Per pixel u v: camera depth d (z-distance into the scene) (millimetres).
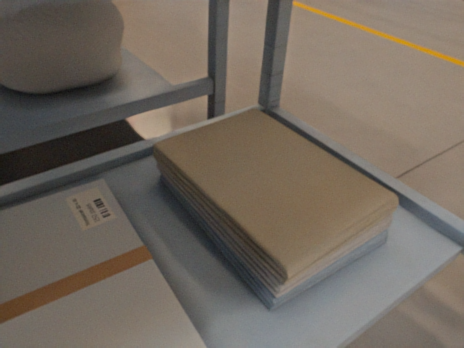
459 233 666
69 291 525
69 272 549
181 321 497
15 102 991
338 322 544
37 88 941
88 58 958
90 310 504
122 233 610
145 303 515
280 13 835
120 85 1087
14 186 709
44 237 598
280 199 602
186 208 702
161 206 712
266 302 554
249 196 605
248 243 557
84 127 935
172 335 482
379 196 616
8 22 856
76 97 1023
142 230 664
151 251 629
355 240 595
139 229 666
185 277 593
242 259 577
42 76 920
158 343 473
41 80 928
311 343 518
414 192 738
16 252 573
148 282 541
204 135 735
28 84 928
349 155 826
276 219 568
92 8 931
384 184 761
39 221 623
